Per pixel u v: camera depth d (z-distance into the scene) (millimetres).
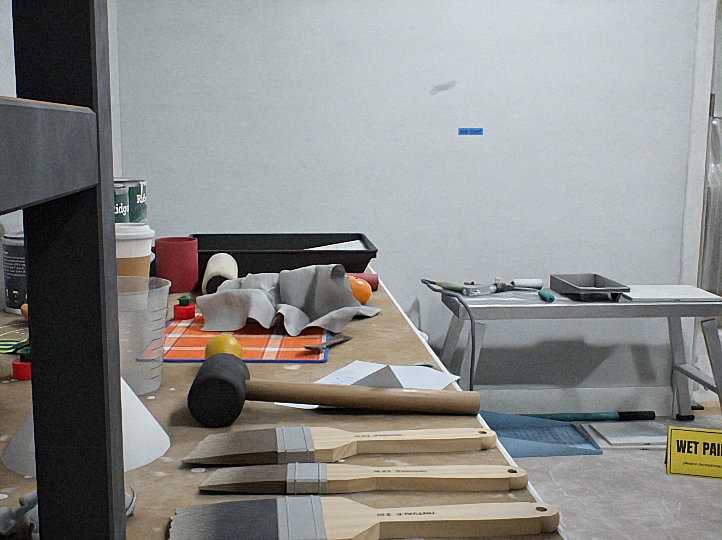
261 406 963
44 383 458
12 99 306
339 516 656
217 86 2924
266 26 2908
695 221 3151
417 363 1135
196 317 1403
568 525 2334
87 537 474
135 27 2868
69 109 386
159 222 2976
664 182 3129
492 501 719
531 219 3102
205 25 2889
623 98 3066
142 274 1460
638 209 3135
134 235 1429
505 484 741
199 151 2951
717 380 2823
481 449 837
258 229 3013
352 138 2995
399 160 3023
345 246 1988
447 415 938
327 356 1172
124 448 785
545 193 3092
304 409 954
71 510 470
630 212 3134
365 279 1659
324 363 1145
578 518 2377
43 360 456
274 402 978
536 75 3023
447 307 3123
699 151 3110
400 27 2952
